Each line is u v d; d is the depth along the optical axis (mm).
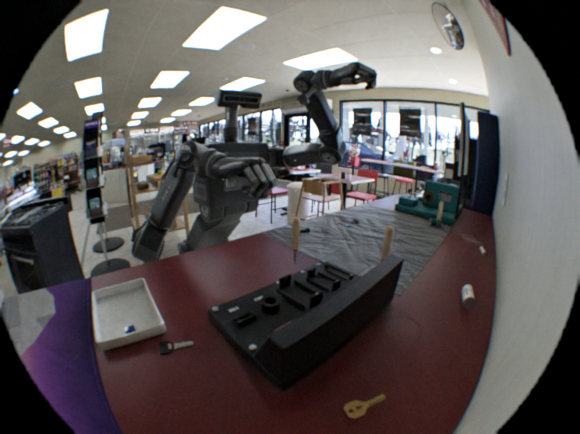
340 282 382
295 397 205
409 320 318
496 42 208
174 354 249
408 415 156
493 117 810
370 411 176
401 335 289
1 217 1120
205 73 3830
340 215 863
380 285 299
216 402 190
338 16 1729
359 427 157
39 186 4307
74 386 118
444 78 2792
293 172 3469
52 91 1662
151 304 334
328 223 773
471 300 309
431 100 3712
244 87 5295
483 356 196
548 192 113
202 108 8061
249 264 505
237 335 274
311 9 1637
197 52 2695
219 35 2219
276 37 2422
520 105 211
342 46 2581
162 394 182
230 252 557
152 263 477
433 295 374
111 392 152
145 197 4908
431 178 4340
